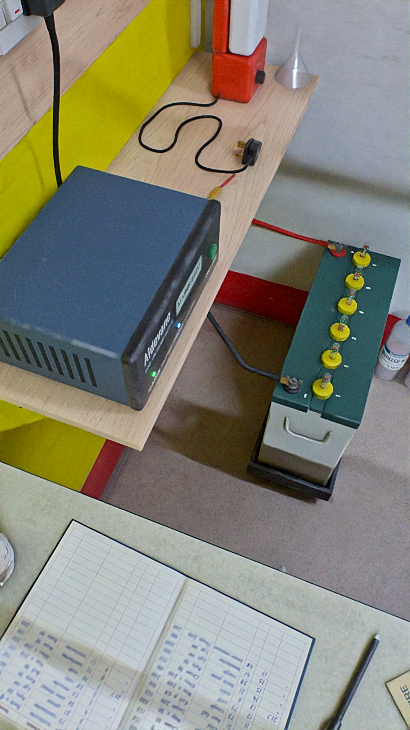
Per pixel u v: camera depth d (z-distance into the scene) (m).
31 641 0.615
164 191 0.721
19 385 0.692
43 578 0.652
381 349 1.667
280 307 1.786
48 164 0.765
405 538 1.444
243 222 0.861
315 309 1.297
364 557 1.416
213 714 0.578
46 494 0.716
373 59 1.089
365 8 1.024
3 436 0.883
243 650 0.612
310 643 0.616
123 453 1.570
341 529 1.456
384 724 0.581
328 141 1.263
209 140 0.970
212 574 0.663
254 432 1.611
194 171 0.929
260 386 1.699
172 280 0.633
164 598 0.640
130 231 0.679
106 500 1.493
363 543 1.436
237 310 1.866
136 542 0.683
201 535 1.443
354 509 1.486
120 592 0.644
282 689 0.591
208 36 1.172
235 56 0.978
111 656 0.606
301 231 1.503
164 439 1.596
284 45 1.130
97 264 0.648
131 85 0.927
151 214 0.697
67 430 1.130
